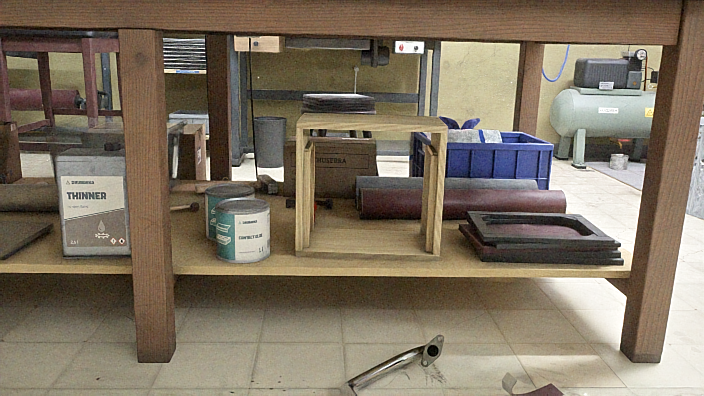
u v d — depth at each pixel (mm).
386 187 1880
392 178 1901
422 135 2090
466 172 1988
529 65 2209
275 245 1550
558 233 1563
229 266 1397
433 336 1530
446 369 1375
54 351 1402
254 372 1340
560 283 1899
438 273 1424
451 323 1604
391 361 1347
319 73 3926
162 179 1278
